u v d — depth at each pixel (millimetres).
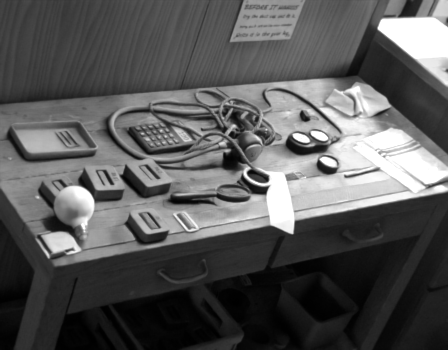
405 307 3066
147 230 2066
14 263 2702
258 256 2387
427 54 2971
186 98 2604
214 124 2541
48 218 2047
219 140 2367
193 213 2203
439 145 2893
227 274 2361
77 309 2124
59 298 2068
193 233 2149
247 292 3077
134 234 2082
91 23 2340
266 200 2330
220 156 2428
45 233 1985
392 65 2998
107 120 2407
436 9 6056
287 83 2844
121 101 2496
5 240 2628
